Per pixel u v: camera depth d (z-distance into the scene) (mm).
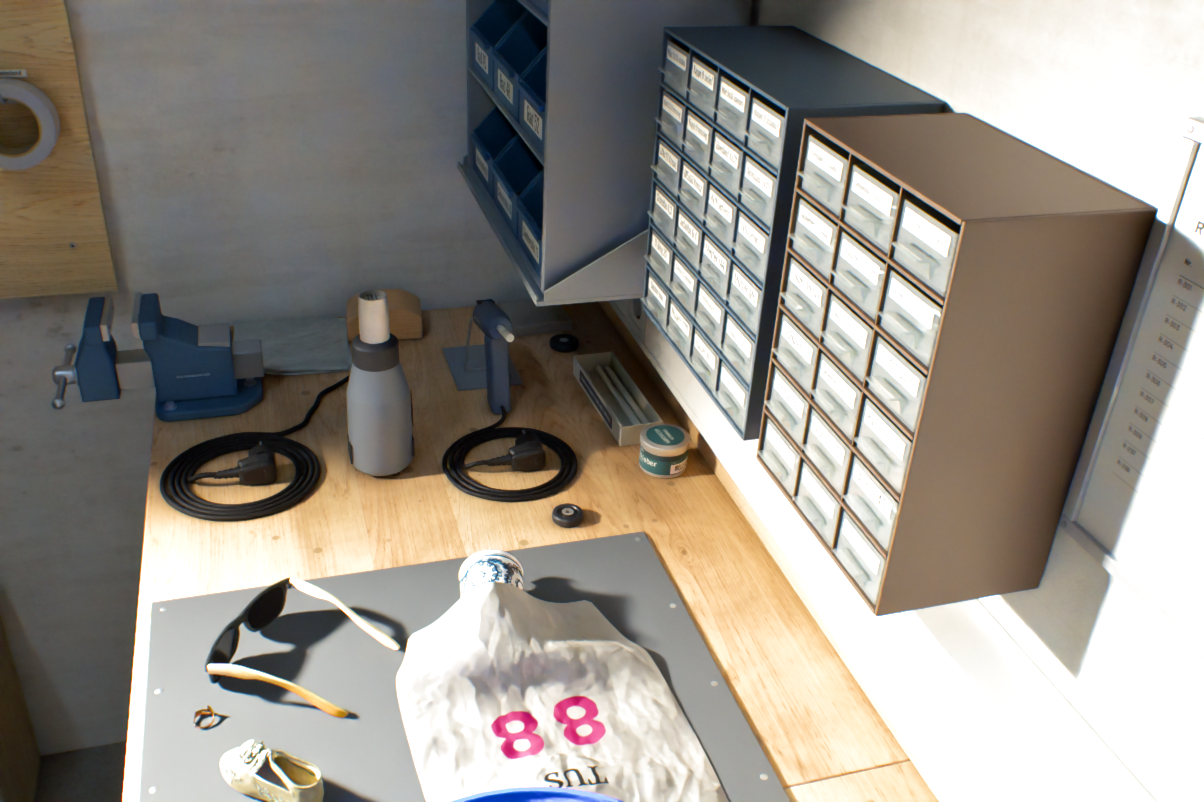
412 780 1036
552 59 1239
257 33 1634
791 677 1186
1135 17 749
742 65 1038
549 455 1536
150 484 1426
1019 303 750
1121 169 775
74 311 1756
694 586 1308
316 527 1367
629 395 1663
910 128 883
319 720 1094
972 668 914
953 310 736
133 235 1725
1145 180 755
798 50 1106
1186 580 752
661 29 1259
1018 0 859
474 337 1831
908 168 793
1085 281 758
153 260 1753
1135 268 765
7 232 1635
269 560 1308
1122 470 799
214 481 1440
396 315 1784
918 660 969
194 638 1183
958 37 936
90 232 1670
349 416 1430
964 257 717
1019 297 747
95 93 1609
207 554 1311
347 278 1863
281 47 1653
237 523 1366
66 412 1834
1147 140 750
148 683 1124
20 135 1576
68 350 1597
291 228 1793
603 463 1526
